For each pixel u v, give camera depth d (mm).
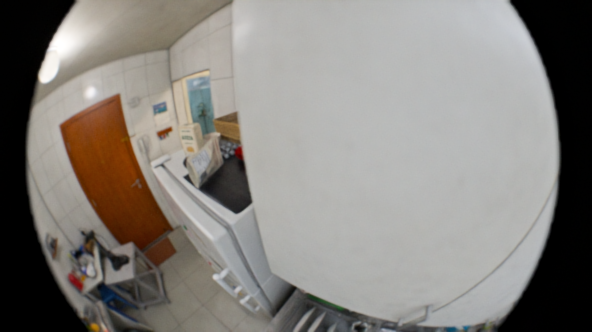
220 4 740
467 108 74
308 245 253
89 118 786
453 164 97
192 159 440
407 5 67
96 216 935
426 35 72
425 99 95
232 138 773
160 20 644
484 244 82
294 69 146
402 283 175
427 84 89
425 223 129
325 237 221
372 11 85
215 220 381
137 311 728
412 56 87
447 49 66
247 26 148
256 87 179
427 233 130
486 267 76
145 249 1618
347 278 241
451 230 111
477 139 76
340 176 168
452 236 111
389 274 183
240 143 775
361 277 220
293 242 274
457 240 108
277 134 191
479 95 63
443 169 104
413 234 141
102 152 1027
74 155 649
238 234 396
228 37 904
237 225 386
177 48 1308
